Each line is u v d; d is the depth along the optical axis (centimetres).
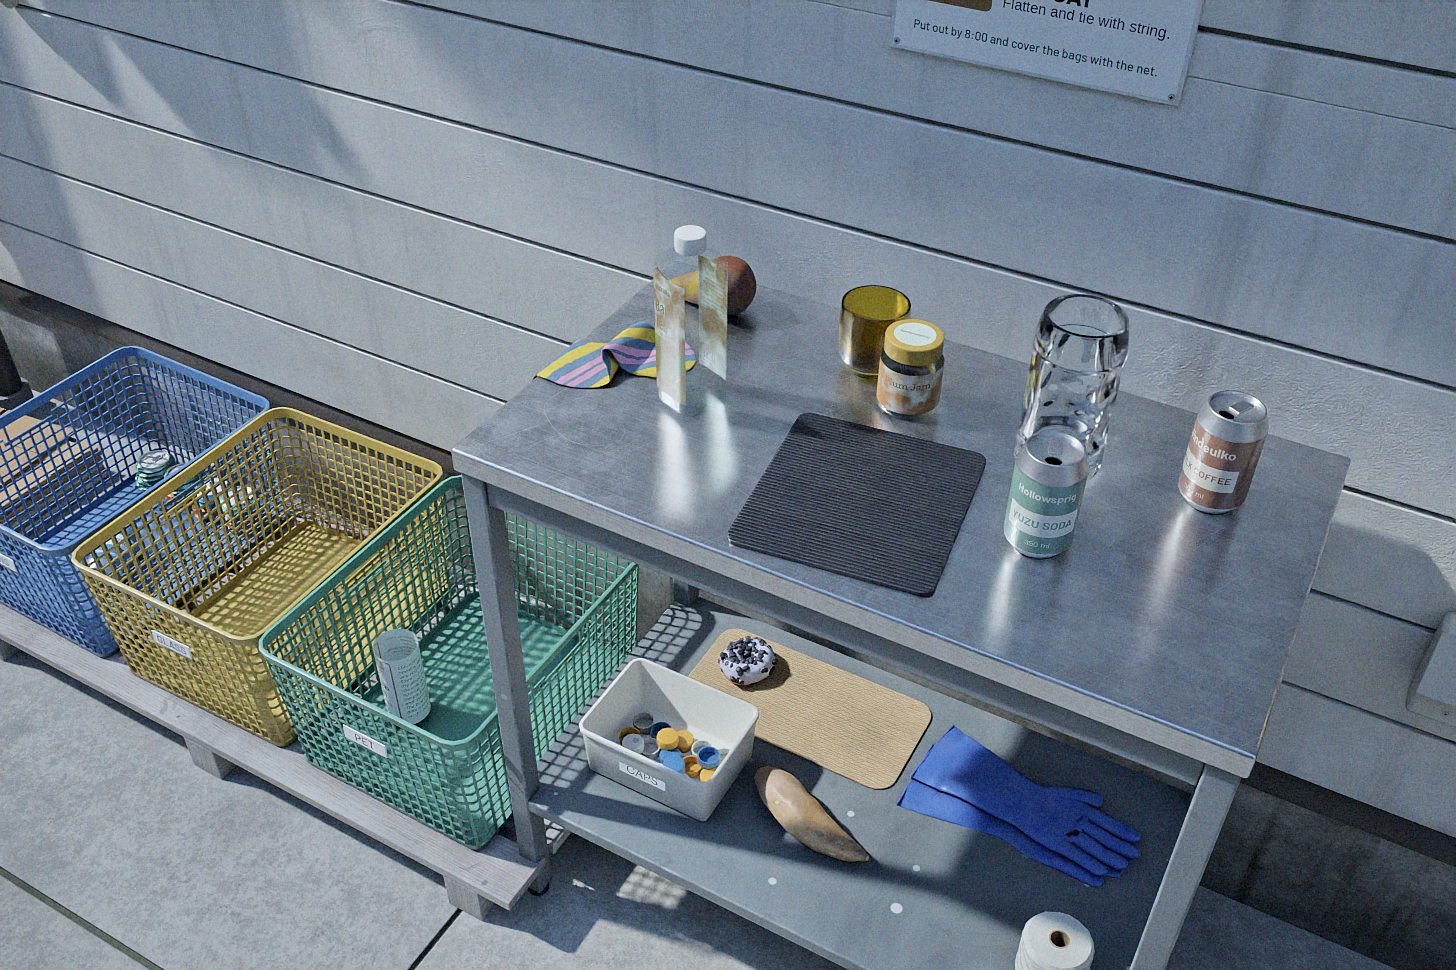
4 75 224.4
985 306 154.4
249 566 228.2
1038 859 168.5
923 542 127.7
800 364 151.9
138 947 182.6
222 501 233.2
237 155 206.2
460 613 220.7
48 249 248.3
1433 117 120.0
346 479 225.5
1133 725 113.1
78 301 253.4
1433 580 145.7
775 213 161.7
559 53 164.4
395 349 213.5
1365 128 123.3
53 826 197.8
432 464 212.2
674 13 153.1
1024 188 143.7
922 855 169.1
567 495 133.8
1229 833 183.1
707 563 128.9
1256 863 183.8
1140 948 129.8
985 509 132.4
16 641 215.3
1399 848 169.8
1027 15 132.5
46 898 189.0
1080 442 122.0
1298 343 138.2
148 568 208.5
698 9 151.2
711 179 163.7
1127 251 141.8
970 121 142.4
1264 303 137.6
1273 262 134.7
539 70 167.4
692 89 157.7
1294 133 126.7
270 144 200.7
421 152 185.8
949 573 125.1
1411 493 141.3
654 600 217.8
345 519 239.4
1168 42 127.2
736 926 185.9
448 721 202.7
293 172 201.9
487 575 149.8
